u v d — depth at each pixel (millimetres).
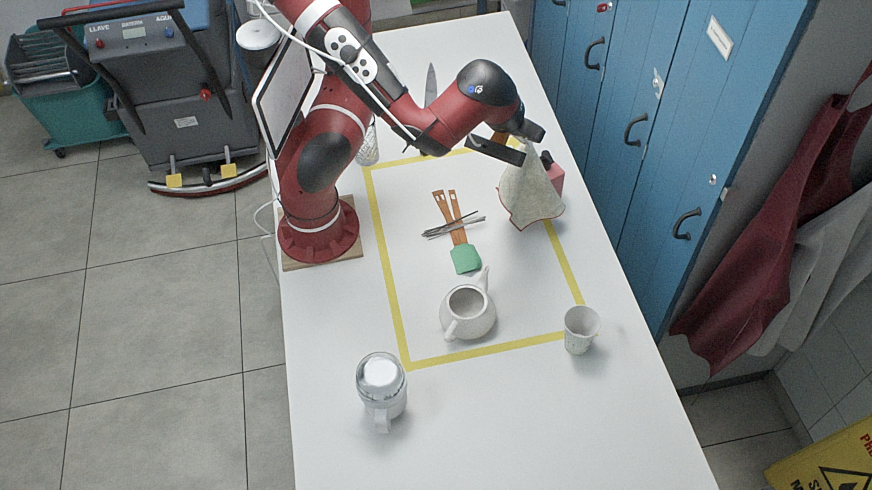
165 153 2801
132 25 2241
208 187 2872
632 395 1469
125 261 2762
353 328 1598
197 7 2441
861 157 1376
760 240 1427
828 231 1464
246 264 2721
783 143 1286
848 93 1208
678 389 2245
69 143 3019
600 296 1615
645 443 1407
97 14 2035
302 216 1589
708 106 1362
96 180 3029
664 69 1517
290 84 1372
